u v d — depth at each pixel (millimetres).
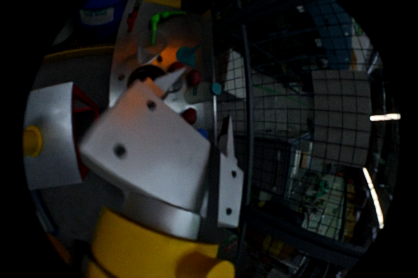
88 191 997
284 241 443
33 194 434
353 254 174
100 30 614
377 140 2757
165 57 560
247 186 602
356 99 215
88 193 996
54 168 280
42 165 236
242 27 461
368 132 206
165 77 108
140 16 414
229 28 518
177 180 76
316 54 1220
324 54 1123
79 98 435
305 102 4889
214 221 73
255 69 2402
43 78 485
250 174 597
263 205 1479
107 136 52
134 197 61
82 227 895
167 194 68
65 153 318
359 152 237
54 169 280
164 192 67
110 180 63
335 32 613
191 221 62
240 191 123
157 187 65
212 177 91
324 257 273
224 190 106
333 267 2505
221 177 108
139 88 72
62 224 705
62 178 307
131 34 424
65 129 311
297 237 387
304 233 370
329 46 896
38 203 467
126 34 409
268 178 1393
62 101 283
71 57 652
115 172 50
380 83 1786
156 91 93
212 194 83
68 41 557
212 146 109
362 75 184
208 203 77
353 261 158
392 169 1310
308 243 340
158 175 68
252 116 551
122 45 416
